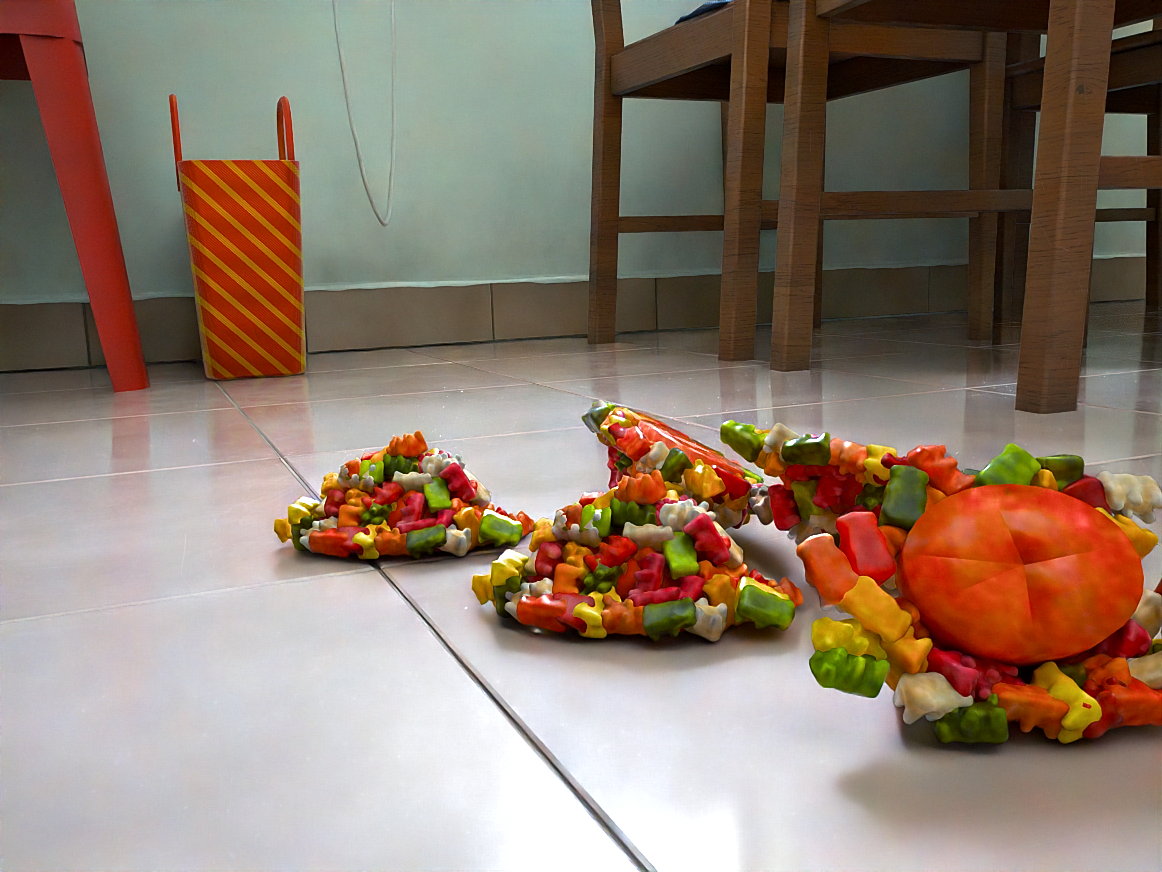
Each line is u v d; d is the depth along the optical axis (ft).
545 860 0.751
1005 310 6.488
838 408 2.881
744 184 4.167
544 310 5.886
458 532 1.524
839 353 4.448
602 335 5.377
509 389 3.576
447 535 1.515
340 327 5.452
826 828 0.781
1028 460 0.993
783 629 1.161
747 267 4.225
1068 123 2.563
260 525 1.776
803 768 0.873
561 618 1.178
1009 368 3.686
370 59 5.347
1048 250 2.627
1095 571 0.939
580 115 5.834
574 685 1.060
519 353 4.990
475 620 1.264
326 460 2.359
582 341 5.602
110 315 3.890
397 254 5.538
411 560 1.533
